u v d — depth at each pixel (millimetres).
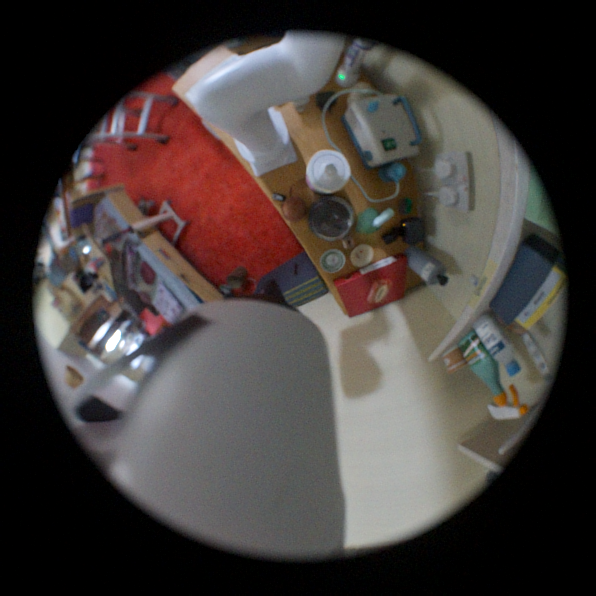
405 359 379
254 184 839
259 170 253
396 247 402
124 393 981
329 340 655
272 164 221
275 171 261
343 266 475
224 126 67
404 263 393
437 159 110
